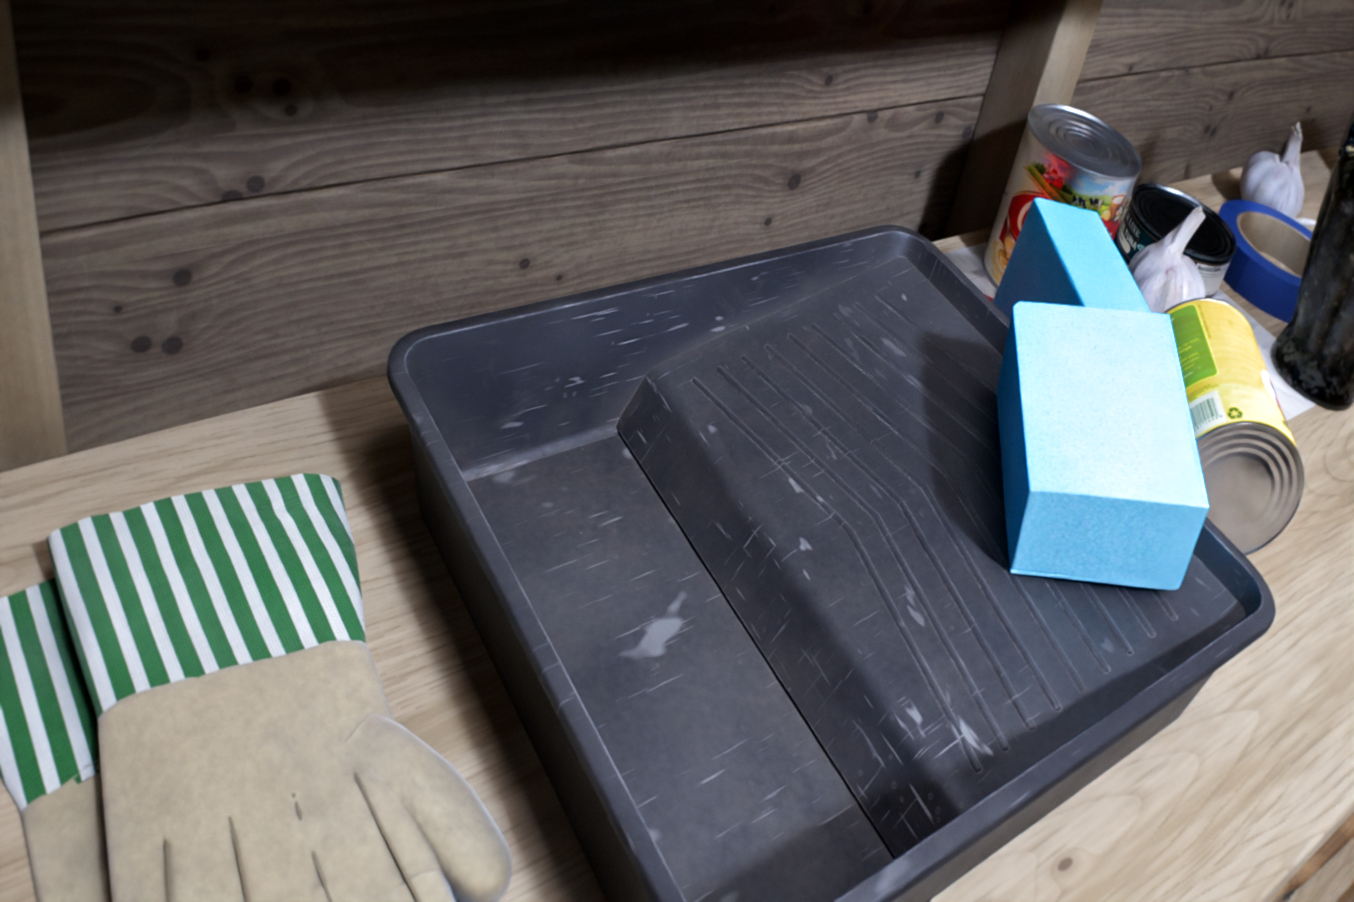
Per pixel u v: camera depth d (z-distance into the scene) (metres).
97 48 0.456
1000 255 0.769
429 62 0.552
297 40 0.507
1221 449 0.596
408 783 0.392
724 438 0.551
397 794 0.390
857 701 0.471
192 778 0.375
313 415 0.540
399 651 0.461
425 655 0.463
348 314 0.596
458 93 0.570
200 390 0.566
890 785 0.454
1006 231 0.762
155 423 0.559
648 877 0.344
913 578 0.506
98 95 0.466
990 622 0.496
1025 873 0.461
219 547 0.442
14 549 0.448
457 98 0.571
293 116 0.524
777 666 0.494
